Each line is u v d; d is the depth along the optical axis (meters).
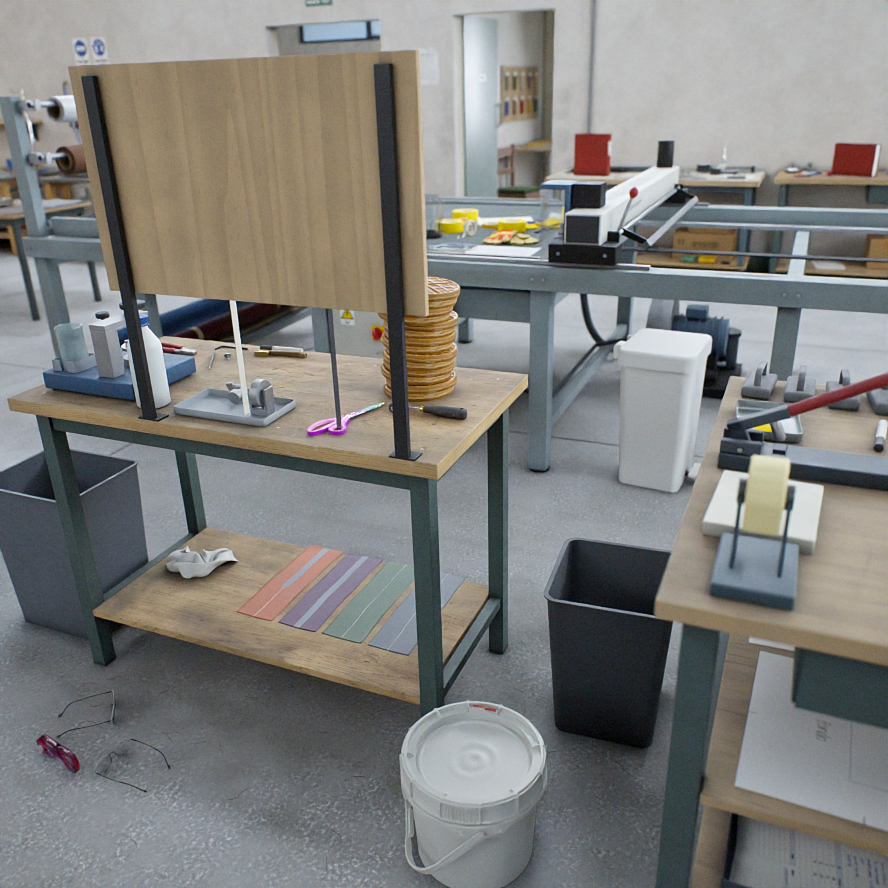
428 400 2.018
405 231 1.531
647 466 3.393
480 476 3.580
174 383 2.194
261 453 1.916
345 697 2.308
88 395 2.125
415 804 1.683
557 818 1.909
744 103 6.470
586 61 6.804
